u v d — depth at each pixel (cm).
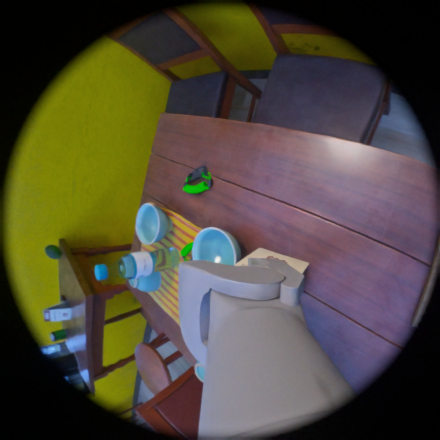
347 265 30.0
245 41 84.1
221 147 45.1
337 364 30.5
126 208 129.0
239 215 42.6
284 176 36.2
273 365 6.3
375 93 47.5
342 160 30.0
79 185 101.1
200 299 14.7
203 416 6.0
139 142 117.0
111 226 125.9
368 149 27.5
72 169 95.1
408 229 24.6
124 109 101.9
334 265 31.3
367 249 28.2
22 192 80.2
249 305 11.5
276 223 37.4
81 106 85.6
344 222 30.2
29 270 94.7
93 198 109.9
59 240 99.3
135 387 231.1
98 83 86.3
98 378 100.6
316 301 33.1
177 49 74.7
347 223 29.9
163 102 116.8
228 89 86.4
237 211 42.9
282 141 36.1
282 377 5.7
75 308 84.7
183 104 96.9
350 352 29.3
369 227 28.0
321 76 56.5
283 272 14.5
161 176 59.8
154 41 71.6
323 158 31.8
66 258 89.5
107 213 120.3
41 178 85.2
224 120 44.3
